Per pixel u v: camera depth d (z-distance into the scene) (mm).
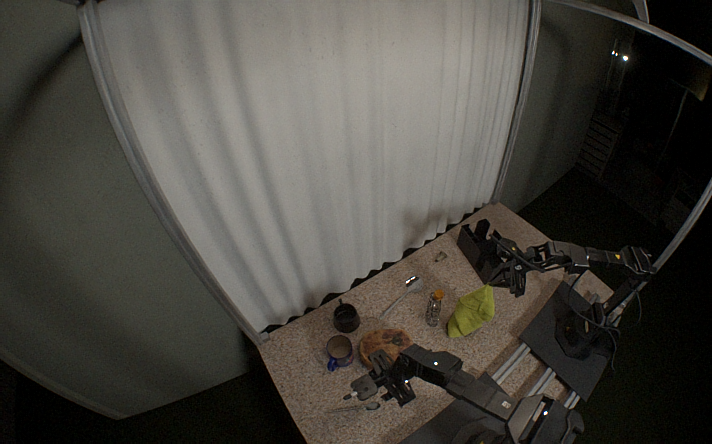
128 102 335
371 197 865
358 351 868
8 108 223
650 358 1111
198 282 890
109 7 217
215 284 624
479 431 581
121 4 231
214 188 538
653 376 997
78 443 775
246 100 476
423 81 701
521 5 710
